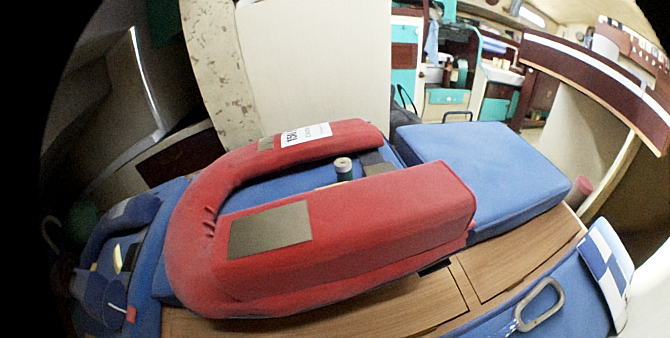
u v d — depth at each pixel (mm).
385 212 145
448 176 171
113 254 186
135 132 310
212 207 241
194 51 213
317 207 151
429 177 172
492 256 290
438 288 263
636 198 328
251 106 350
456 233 173
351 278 160
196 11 154
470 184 313
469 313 231
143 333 124
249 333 213
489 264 281
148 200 253
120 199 367
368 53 357
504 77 1248
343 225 138
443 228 156
